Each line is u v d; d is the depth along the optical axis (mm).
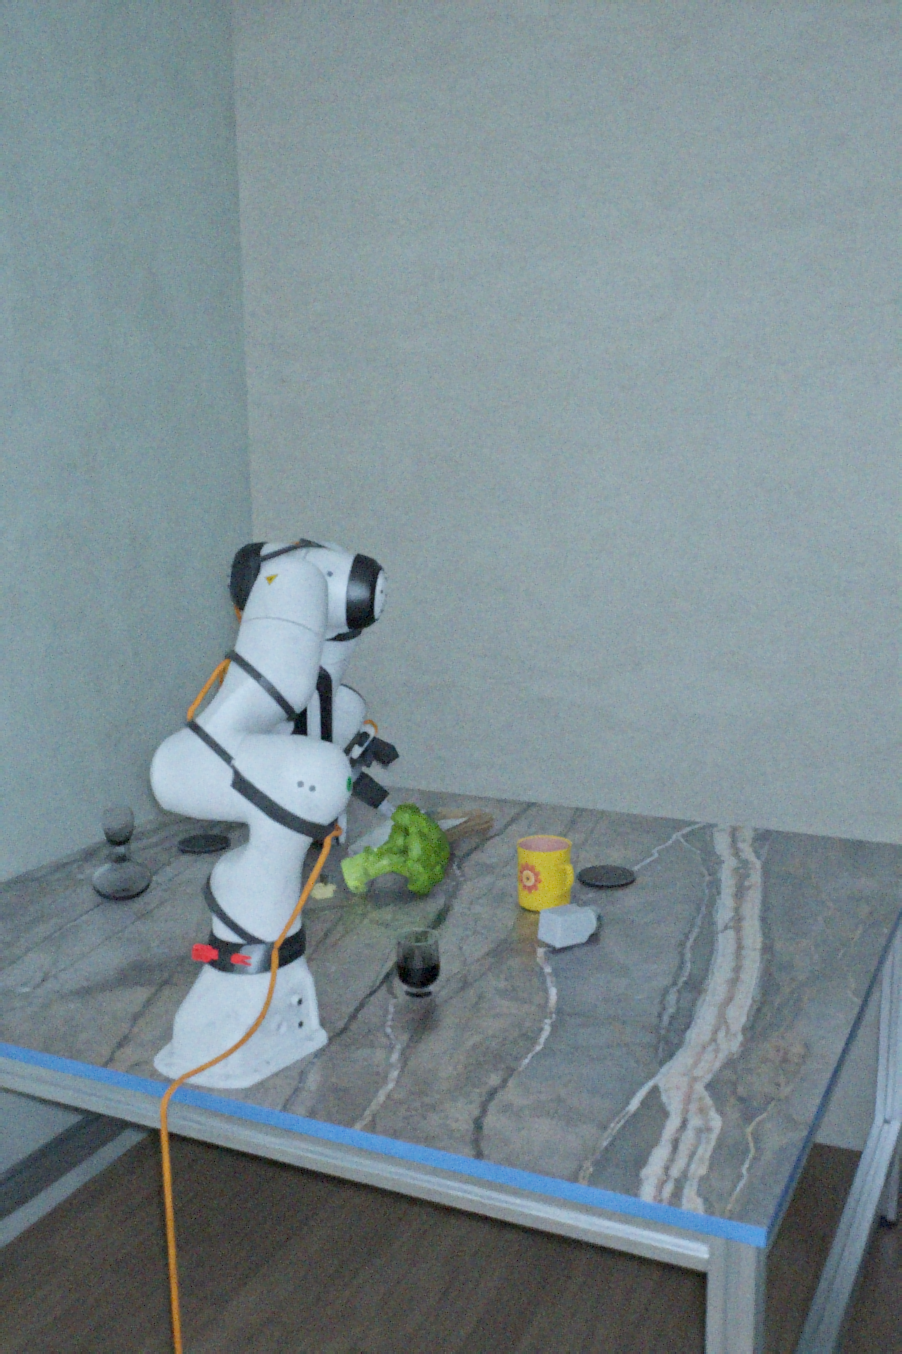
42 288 2418
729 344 2581
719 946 1957
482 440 2827
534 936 2008
